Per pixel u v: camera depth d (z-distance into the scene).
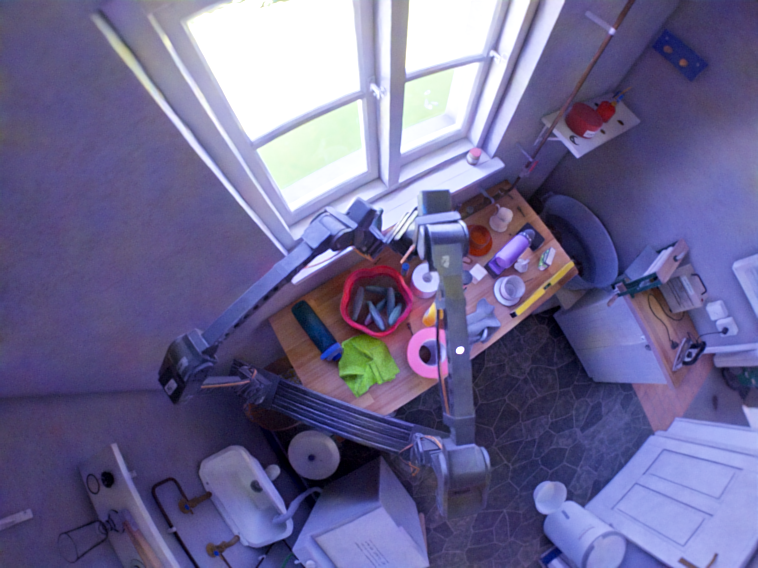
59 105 0.160
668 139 0.796
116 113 0.213
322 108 0.529
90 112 0.189
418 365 0.783
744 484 0.747
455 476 0.394
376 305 1.059
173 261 0.495
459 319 0.433
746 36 0.361
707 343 0.994
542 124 0.885
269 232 0.690
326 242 0.575
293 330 1.072
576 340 1.722
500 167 0.932
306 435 1.523
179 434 0.979
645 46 0.639
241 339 1.115
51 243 0.262
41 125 0.159
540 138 0.973
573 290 1.563
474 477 0.392
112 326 0.505
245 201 0.563
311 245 0.552
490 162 0.936
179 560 0.565
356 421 0.948
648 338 1.060
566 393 1.799
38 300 0.302
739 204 0.632
